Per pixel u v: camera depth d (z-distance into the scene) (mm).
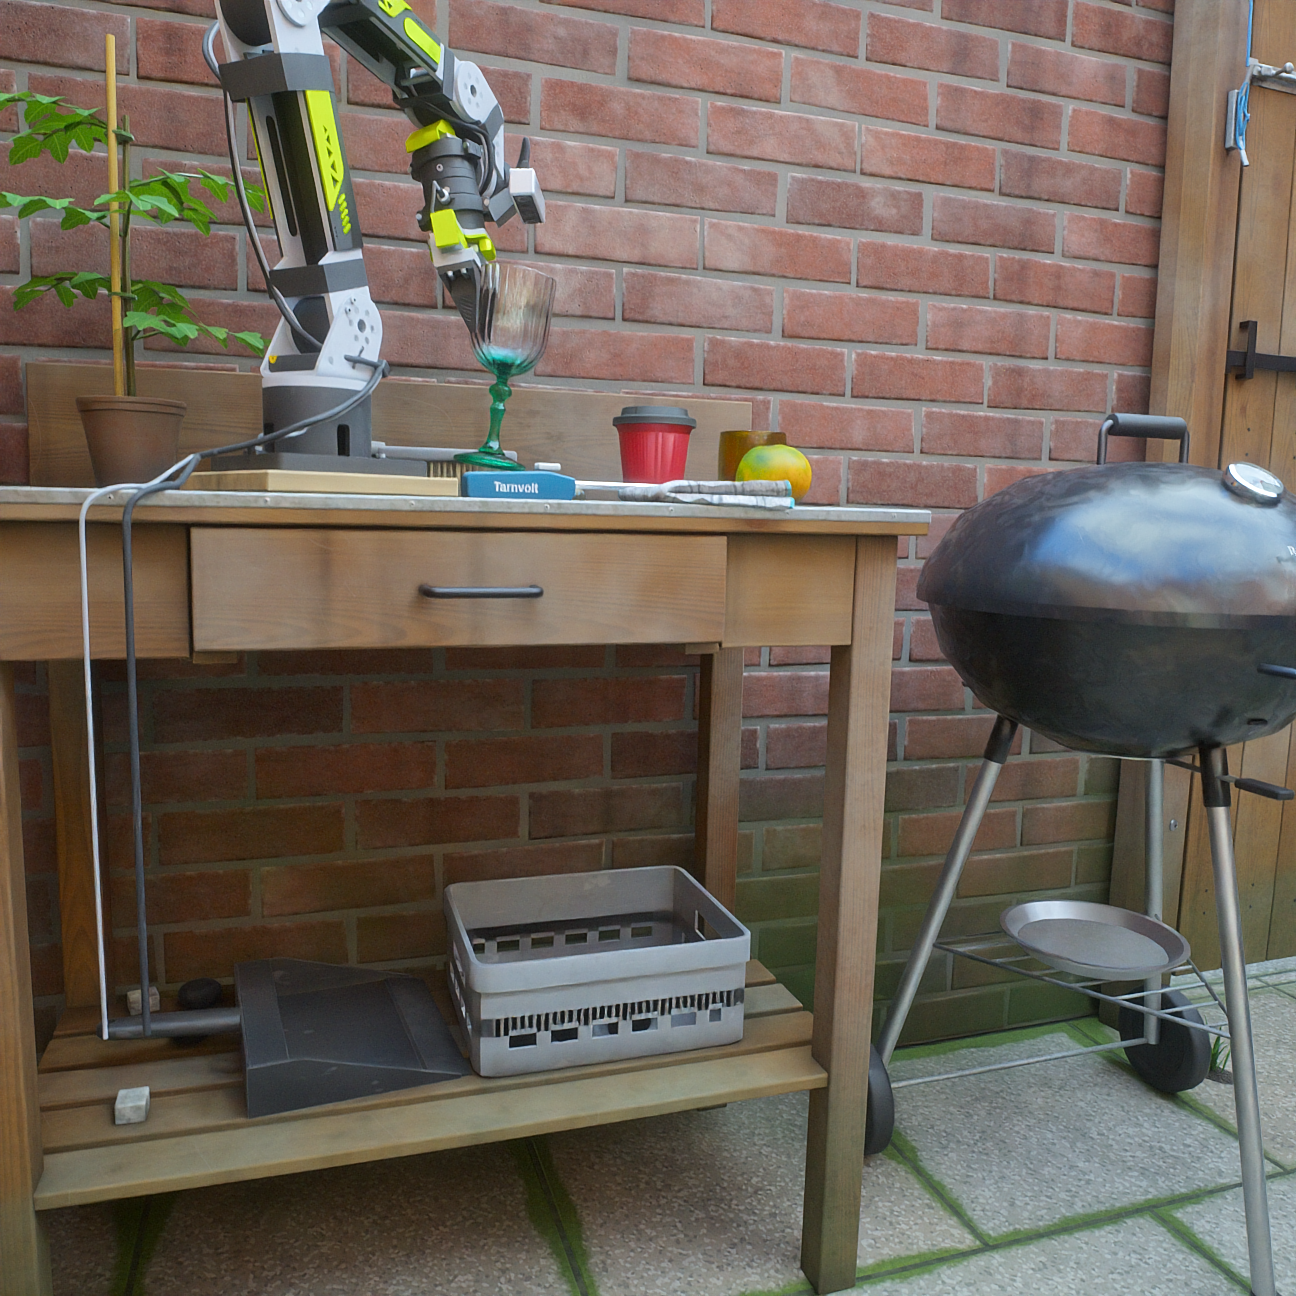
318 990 1188
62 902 1124
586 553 877
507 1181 1247
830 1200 1057
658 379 1344
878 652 995
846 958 1026
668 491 891
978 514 1154
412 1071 998
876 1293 1075
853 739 998
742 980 1093
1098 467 1133
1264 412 1661
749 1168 1284
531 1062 1026
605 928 1282
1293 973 1874
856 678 991
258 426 1171
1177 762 1135
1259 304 1631
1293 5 1584
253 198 1041
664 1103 989
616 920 1285
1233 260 1614
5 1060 798
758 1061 1065
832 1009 1033
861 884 1021
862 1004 1039
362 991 1189
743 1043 1101
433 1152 1301
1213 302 1496
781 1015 1165
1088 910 1356
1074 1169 1290
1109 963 1209
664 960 1053
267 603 803
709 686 1339
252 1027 1008
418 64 1018
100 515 755
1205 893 1748
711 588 916
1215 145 1459
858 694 994
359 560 821
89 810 1121
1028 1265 1119
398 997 1171
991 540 1103
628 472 1133
